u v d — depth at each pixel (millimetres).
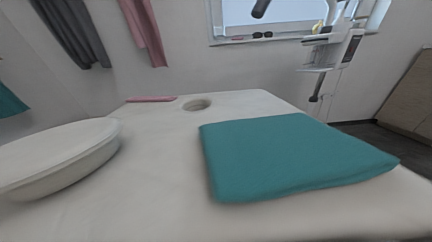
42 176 161
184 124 378
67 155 179
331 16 569
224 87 1113
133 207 176
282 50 972
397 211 150
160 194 190
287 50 975
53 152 180
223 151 218
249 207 166
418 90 1058
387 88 1221
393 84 1201
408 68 1119
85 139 206
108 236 148
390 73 1135
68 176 203
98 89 1055
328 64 652
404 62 1086
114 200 187
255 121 298
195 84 1082
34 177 157
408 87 1108
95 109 1156
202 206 171
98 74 988
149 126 382
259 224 149
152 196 188
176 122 393
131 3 692
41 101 869
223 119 388
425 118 1045
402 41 989
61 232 155
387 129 1334
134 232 150
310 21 939
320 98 1227
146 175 222
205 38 897
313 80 1127
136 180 214
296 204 164
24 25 798
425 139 1106
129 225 157
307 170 170
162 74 1018
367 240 142
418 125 1087
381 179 186
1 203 195
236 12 901
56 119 936
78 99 1093
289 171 172
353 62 1059
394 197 163
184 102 575
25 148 190
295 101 1240
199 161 242
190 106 615
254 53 972
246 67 1028
